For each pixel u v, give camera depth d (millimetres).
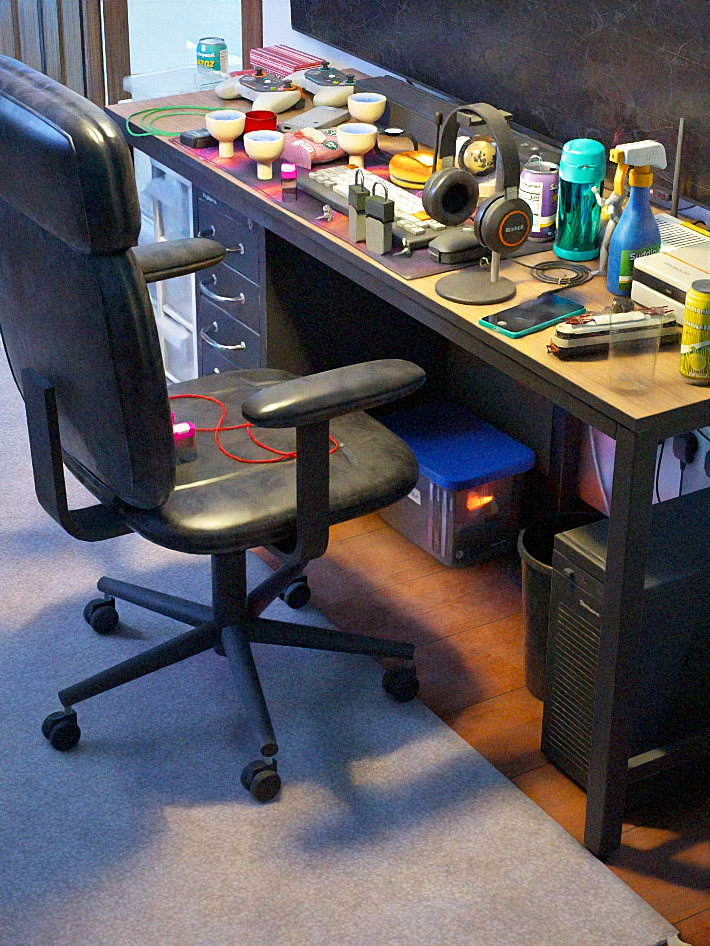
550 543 3075
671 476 3281
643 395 2435
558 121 3188
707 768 2844
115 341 2431
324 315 3402
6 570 3404
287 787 2835
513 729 2986
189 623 3060
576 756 2826
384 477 2771
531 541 3042
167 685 3076
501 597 3348
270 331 3352
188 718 2993
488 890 2628
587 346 2532
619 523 2457
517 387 3632
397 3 3526
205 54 3915
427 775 2865
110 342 2433
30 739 2939
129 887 2627
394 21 3552
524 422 3640
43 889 2622
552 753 2883
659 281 2650
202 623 3033
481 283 2759
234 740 2941
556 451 3459
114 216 2339
